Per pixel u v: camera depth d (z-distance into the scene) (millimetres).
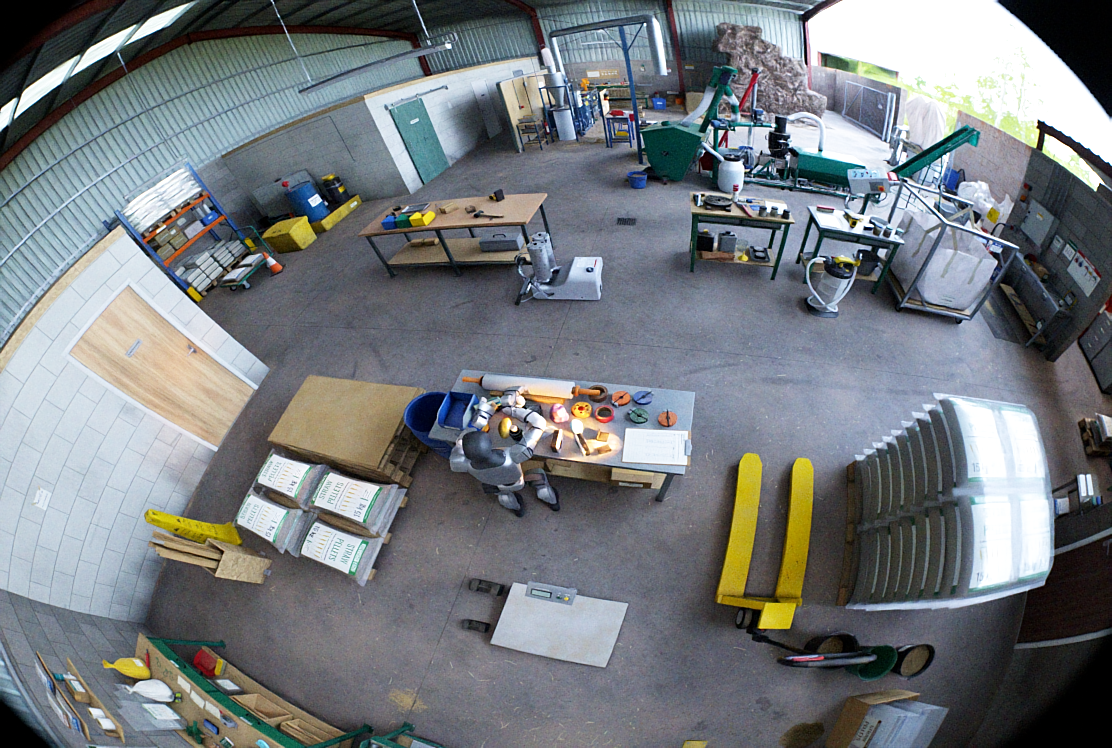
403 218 3962
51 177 2553
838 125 8111
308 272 5476
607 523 2438
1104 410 1304
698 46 8390
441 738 1507
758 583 1953
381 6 5697
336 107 4922
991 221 3491
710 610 1914
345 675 1881
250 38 4586
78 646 913
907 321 2949
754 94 3829
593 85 10800
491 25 9002
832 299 2994
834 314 3155
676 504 2429
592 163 6380
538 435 1743
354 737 1381
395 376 3623
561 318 3724
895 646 1308
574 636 1913
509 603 2118
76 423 1916
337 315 4485
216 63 4377
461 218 3794
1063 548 786
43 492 1489
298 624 2177
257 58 5285
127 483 2392
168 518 2145
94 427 2096
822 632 1596
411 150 6303
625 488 2574
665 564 2181
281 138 5625
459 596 2252
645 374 3146
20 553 1036
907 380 2571
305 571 2482
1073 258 1305
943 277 2406
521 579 2279
